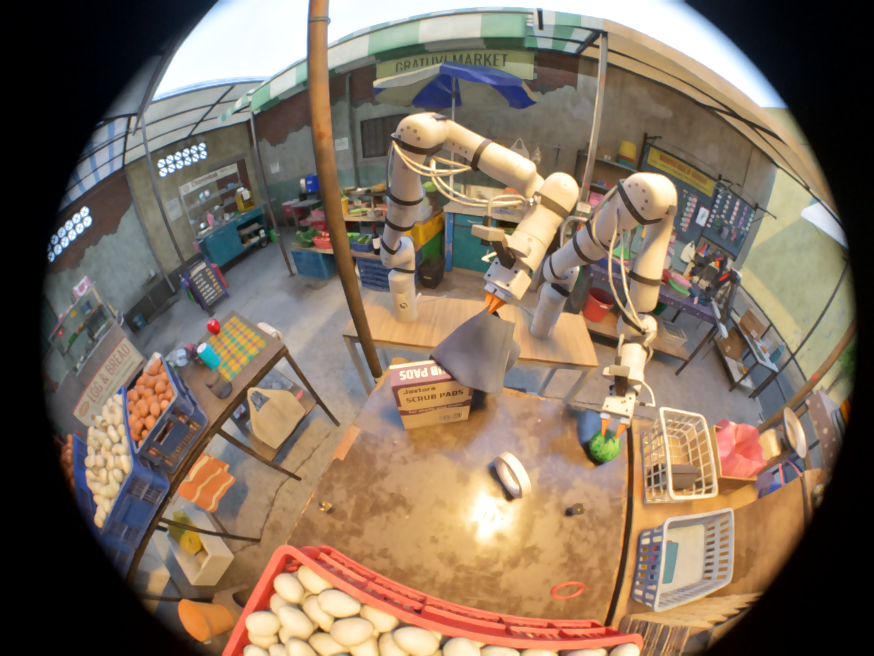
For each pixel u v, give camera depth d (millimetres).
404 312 901
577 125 1928
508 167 369
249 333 900
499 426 536
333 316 2178
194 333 1960
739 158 923
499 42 598
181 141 1581
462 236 2407
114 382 831
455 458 480
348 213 2558
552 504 394
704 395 1465
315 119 313
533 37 940
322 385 1620
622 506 361
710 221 1760
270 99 950
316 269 2604
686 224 2010
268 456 926
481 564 313
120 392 360
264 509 918
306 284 2618
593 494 397
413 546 339
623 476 414
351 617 160
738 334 1502
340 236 524
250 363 780
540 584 269
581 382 876
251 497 947
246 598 445
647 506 345
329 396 1558
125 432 266
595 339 2020
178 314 2251
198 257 3150
